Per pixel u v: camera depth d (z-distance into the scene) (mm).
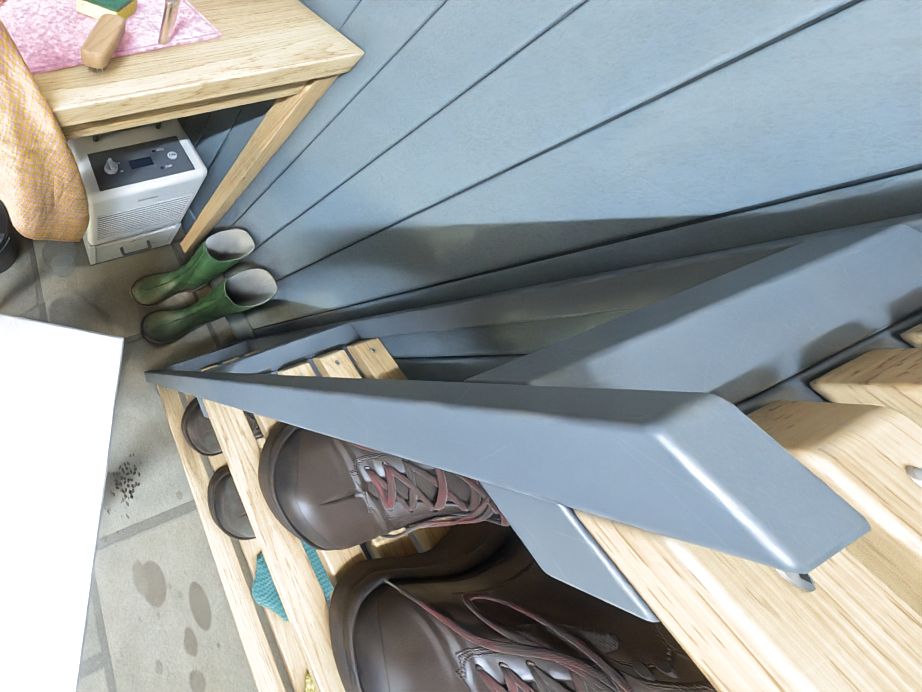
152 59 388
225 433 392
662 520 76
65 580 164
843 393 107
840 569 75
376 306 477
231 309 691
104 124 406
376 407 148
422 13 339
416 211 393
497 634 254
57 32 410
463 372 385
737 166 203
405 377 428
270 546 339
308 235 576
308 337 473
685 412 76
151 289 976
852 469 85
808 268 138
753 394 112
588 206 264
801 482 68
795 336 122
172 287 954
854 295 132
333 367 434
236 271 863
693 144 215
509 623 257
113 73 372
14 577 165
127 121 413
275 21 440
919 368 103
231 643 637
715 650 75
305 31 426
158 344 942
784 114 187
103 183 662
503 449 103
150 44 397
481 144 319
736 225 208
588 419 84
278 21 440
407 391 141
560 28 256
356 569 324
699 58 206
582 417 85
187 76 370
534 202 293
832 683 66
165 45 397
